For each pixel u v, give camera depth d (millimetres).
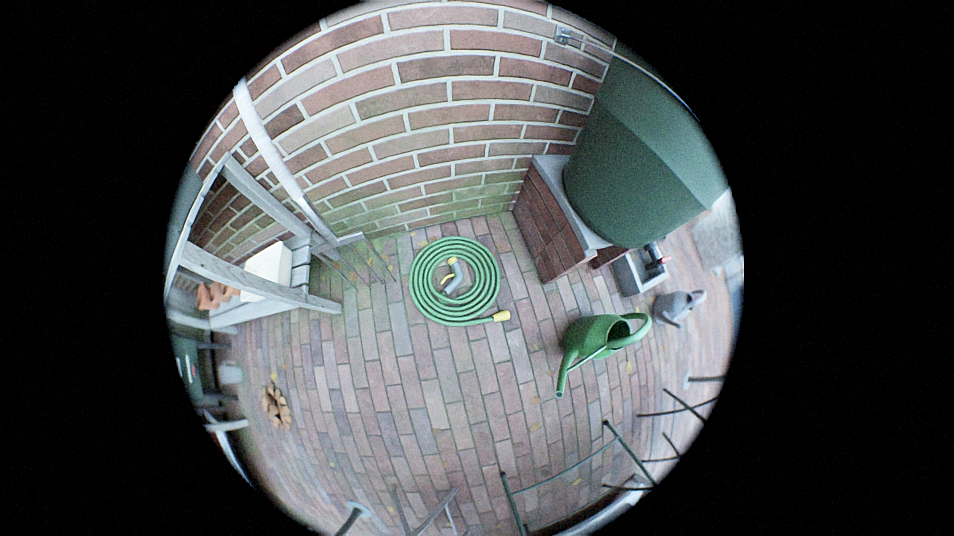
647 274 669
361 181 464
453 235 762
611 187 267
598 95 188
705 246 612
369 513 343
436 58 200
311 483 377
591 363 572
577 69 199
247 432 415
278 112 177
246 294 427
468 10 91
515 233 758
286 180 247
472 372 592
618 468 359
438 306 660
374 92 242
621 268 636
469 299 654
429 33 142
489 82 265
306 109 211
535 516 327
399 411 549
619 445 418
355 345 628
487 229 768
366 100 253
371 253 750
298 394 555
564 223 464
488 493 418
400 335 639
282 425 477
